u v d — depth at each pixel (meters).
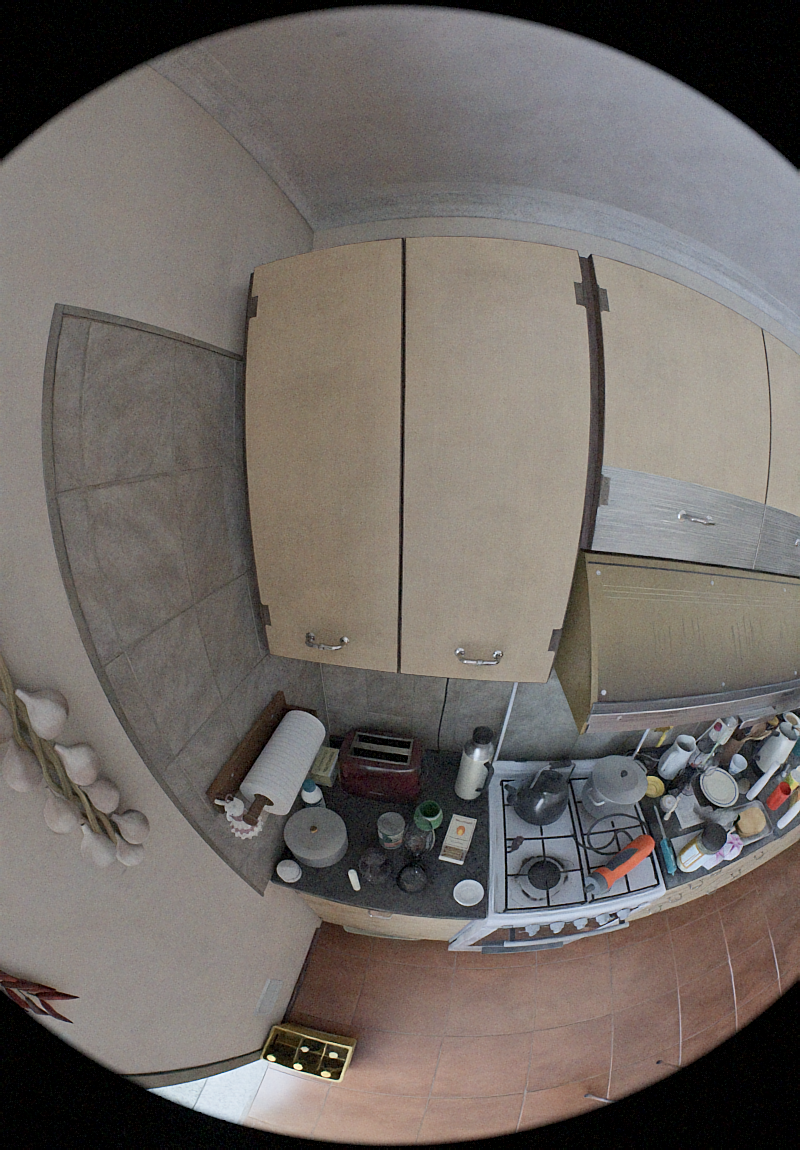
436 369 0.383
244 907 0.450
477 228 0.495
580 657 0.416
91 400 0.218
